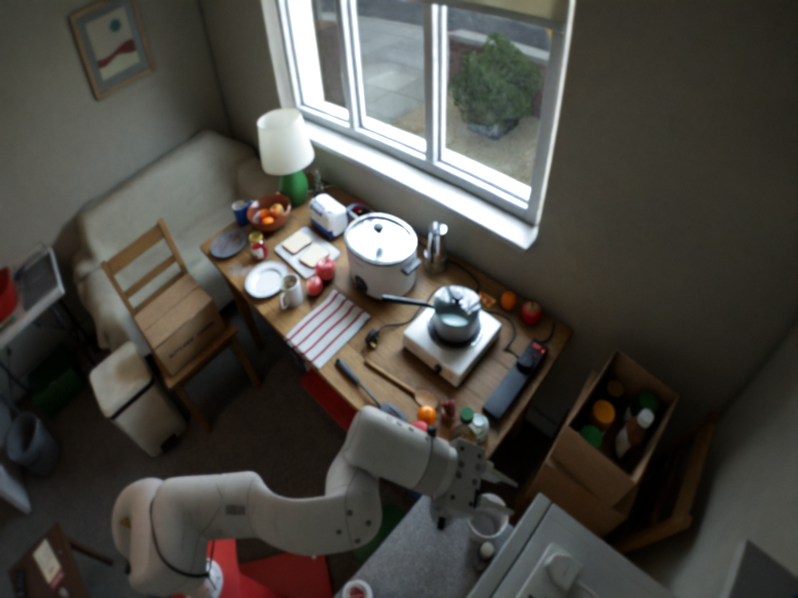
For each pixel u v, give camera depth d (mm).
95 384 1704
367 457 500
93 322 2541
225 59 2317
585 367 1546
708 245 934
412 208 1826
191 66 2345
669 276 1078
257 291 1634
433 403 1285
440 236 1539
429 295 1584
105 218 2073
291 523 447
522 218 1472
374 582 831
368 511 459
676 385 1238
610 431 1167
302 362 2174
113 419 1662
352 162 1841
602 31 858
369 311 1551
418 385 1339
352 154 1844
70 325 2407
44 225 2007
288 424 2098
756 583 294
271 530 456
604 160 1057
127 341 1919
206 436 2062
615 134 990
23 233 1905
